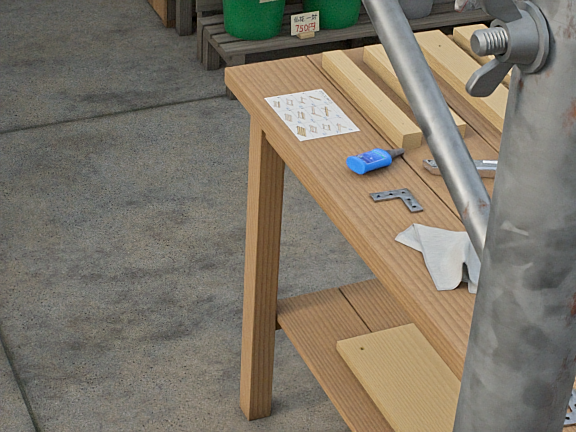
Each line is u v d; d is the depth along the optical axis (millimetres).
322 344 2422
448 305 1714
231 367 2750
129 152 3459
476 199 559
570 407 1549
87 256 3055
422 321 1712
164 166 3410
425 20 3883
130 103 3684
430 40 2330
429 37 2340
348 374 2354
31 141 3481
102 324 2845
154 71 3855
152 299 2931
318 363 2375
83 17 4146
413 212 1895
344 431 2604
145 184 3331
